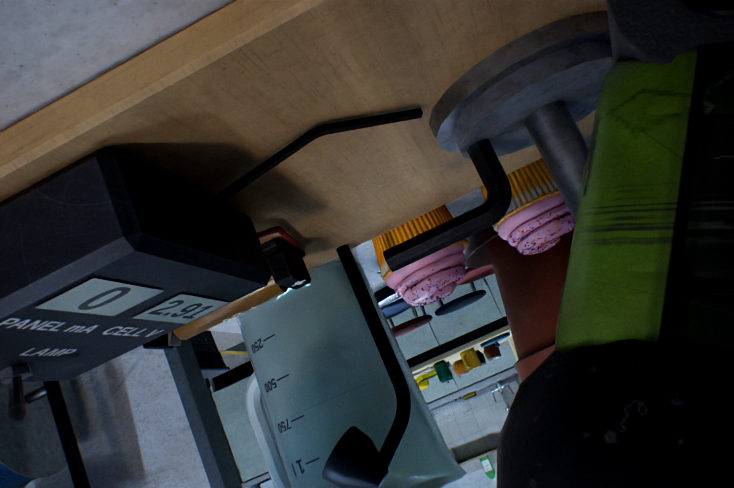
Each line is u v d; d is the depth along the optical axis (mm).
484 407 6023
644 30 54
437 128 308
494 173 309
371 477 414
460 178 412
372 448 421
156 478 2268
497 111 289
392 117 287
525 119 311
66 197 225
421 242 313
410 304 497
